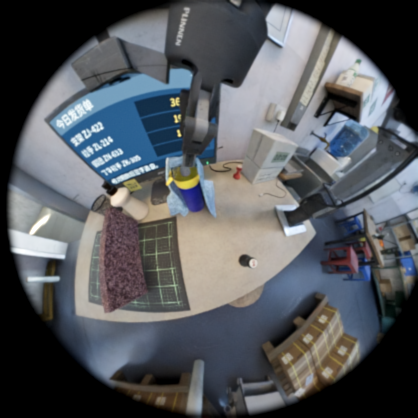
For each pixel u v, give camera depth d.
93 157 0.094
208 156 0.262
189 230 0.257
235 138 0.367
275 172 0.353
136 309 0.110
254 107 0.241
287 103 0.221
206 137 0.056
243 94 0.191
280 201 0.347
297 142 0.474
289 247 0.243
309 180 0.442
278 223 0.290
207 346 0.323
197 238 0.247
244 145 0.419
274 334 0.367
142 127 0.117
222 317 0.514
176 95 0.094
